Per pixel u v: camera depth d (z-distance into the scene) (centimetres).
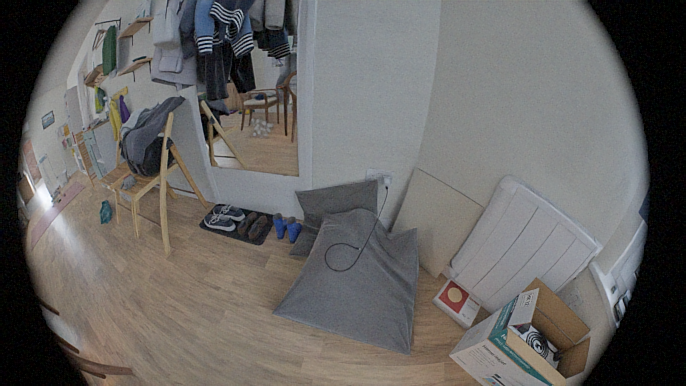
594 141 19.2
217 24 47.8
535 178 45.4
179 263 87.1
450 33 52.7
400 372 52.3
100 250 70.4
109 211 100.3
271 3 49.3
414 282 75.4
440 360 53.7
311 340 65.8
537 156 42.8
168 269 81.6
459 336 61.8
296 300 68.3
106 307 42.2
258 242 106.9
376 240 92.0
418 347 61.2
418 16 54.4
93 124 92.6
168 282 74.8
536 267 41.8
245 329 65.7
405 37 61.6
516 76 39.6
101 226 88.7
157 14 28.2
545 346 21.6
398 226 109.7
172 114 82.6
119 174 83.6
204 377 40.9
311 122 89.6
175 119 100.9
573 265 26.6
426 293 85.1
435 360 54.3
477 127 61.4
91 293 41.1
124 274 66.5
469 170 70.3
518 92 41.6
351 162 100.3
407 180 100.3
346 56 71.3
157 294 66.3
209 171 119.2
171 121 83.3
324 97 83.6
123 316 45.4
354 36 65.5
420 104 77.3
